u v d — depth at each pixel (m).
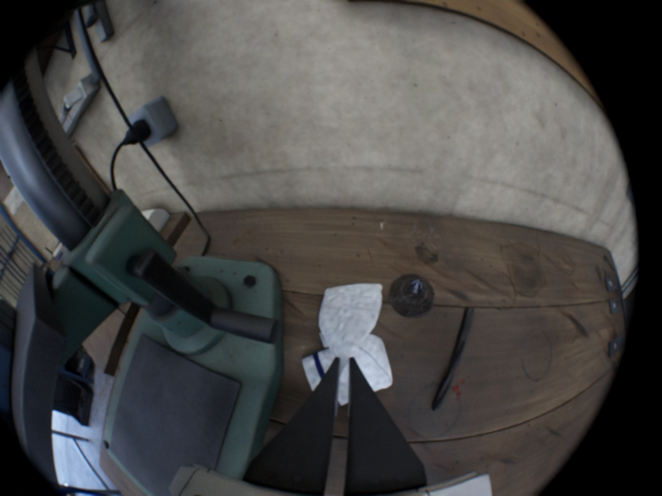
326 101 0.224
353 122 0.240
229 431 0.157
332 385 0.131
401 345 0.210
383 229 0.314
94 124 0.276
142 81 0.207
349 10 0.113
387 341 0.217
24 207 0.649
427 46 0.121
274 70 0.199
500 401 0.123
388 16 0.106
